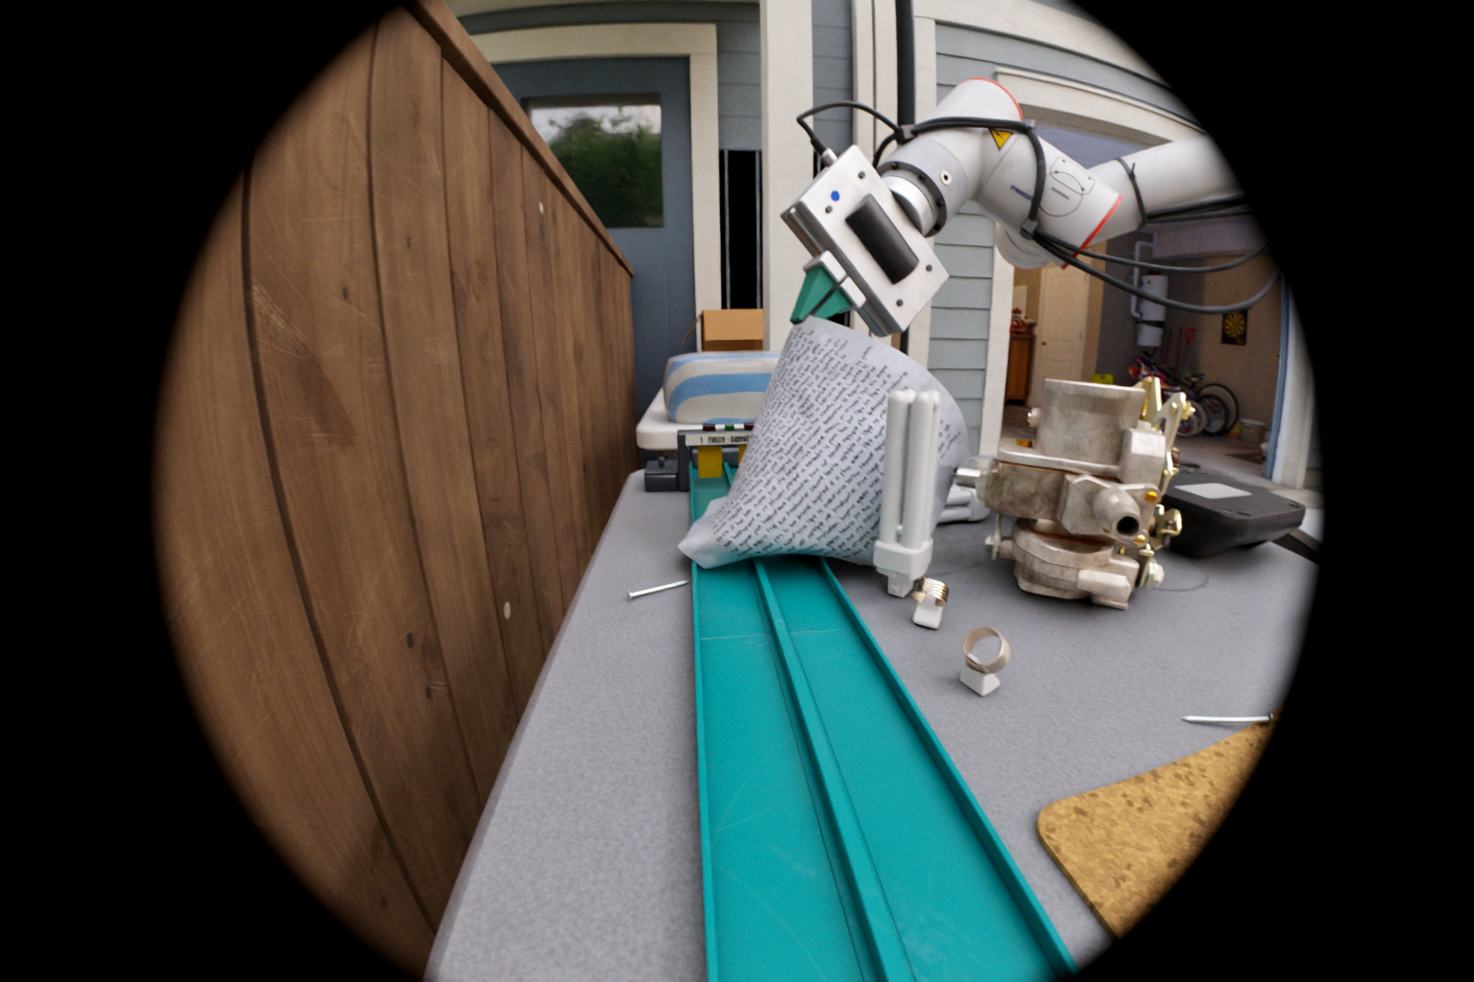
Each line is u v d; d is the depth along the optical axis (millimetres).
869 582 351
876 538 343
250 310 252
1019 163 398
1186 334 5804
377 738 356
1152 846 141
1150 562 303
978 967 114
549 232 918
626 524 474
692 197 2307
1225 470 3677
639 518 490
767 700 229
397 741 382
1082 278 6322
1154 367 5846
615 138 2199
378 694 364
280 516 285
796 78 1240
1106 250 5850
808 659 259
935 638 282
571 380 1083
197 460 213
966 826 160
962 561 382
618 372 1826
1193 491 381
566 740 210
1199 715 203
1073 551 290
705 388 1052
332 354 328
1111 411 279
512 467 703
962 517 458
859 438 341
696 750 205
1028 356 7512
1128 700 220
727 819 168
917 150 400
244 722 229
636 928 134
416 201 437
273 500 271
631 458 2124
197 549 211
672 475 575
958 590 336
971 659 230
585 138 2186
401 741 388
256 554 255
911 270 407
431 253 472
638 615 312
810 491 338
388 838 357
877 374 352
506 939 128
